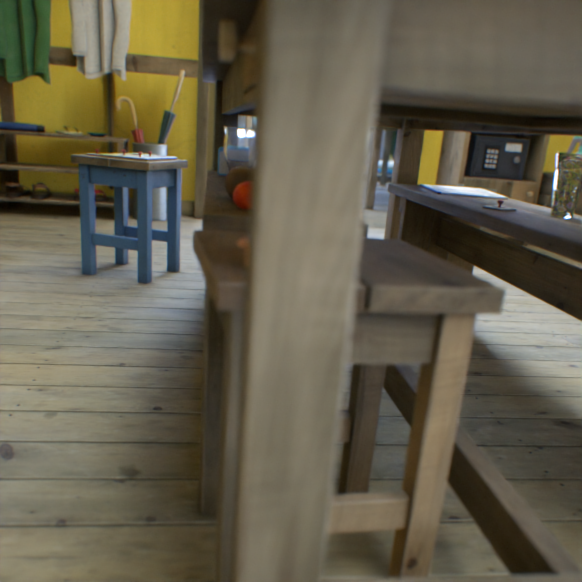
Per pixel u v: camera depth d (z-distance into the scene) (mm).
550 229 1263
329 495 522
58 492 1060
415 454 797
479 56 436
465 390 1639
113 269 2625
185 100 4011
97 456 1182
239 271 685
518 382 1725
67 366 1588
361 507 802
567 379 1777
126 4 3613
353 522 807
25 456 1163
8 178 3972
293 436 498
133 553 927
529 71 443
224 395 719
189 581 881
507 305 2551
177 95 3741
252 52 716
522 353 1970
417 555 836
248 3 719
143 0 3793
